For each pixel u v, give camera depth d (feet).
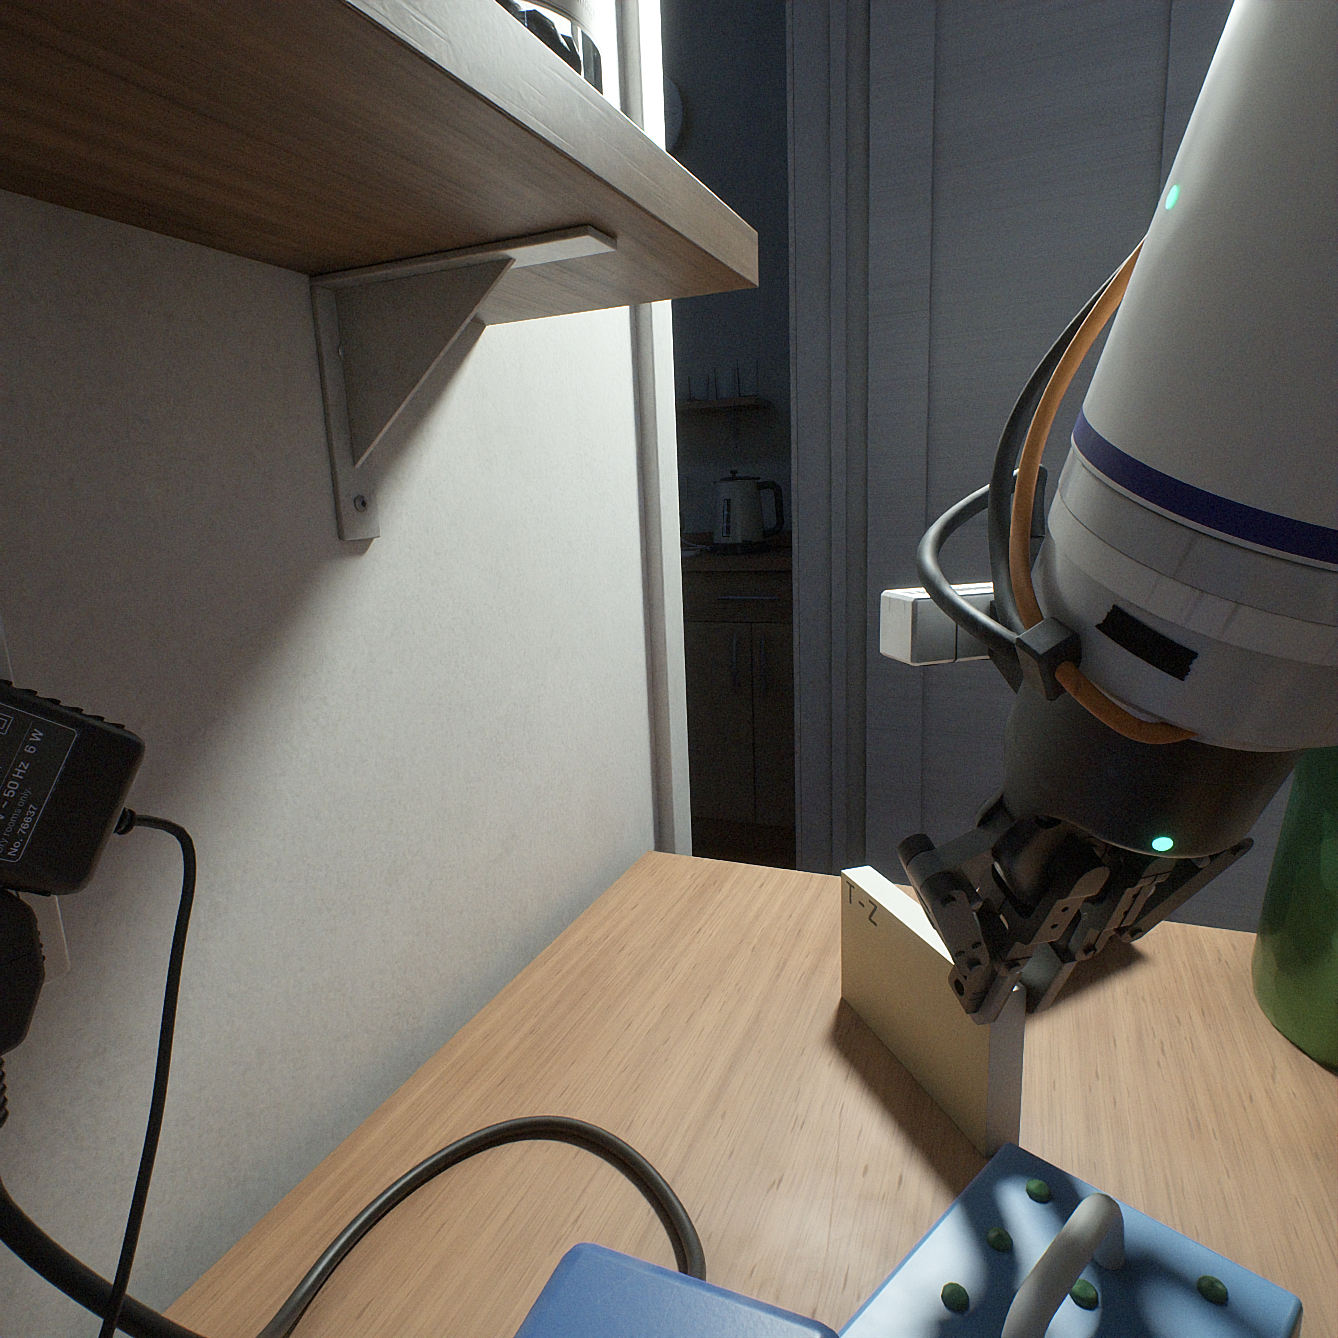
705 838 8.804
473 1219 1.102
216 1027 1.104
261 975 1.166
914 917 1.327
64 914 0.922
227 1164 1.128
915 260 4.798
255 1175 1.171
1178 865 1.018
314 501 1.218
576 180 0.877
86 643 0.932
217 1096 1.109
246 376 1.106
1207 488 0.599
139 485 0.980
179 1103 1.059
